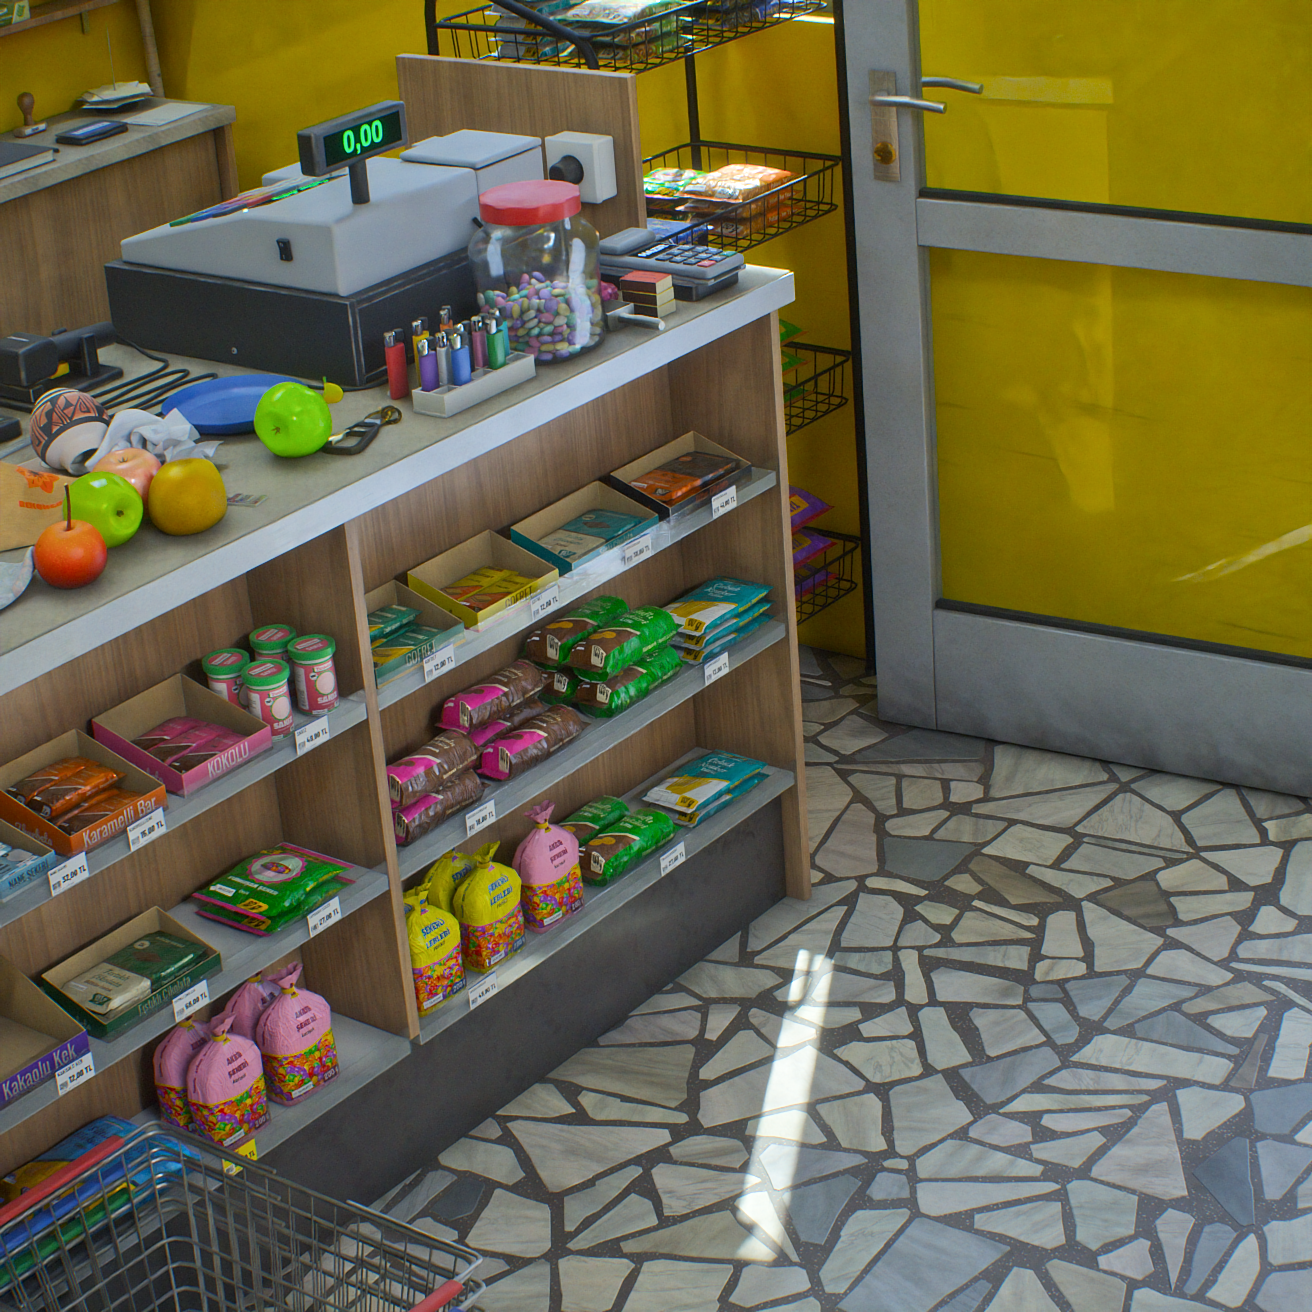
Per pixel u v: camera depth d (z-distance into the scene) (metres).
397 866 3.249
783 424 3.697
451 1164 3.441
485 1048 3.495
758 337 3.650
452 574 3.407
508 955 3.475
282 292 3.327
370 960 3.319
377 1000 3.340
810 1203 3.314
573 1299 3.176
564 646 3.566
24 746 2.975
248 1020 3.203
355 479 3.037
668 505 3.581
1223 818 4.099
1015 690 4.312
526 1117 3.526
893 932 3.876
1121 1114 3.431
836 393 4.526
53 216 4.727
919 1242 3.227
